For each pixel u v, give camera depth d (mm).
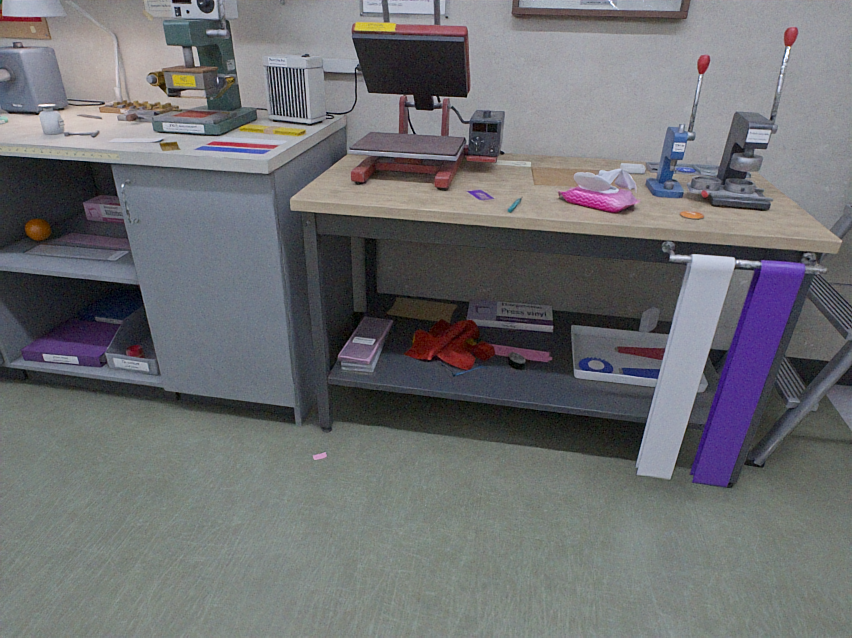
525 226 1463
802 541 1587
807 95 1815
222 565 1485
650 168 1851
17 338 2095
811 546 1573
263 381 1877
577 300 2277
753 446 1924
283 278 1693
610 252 1486
